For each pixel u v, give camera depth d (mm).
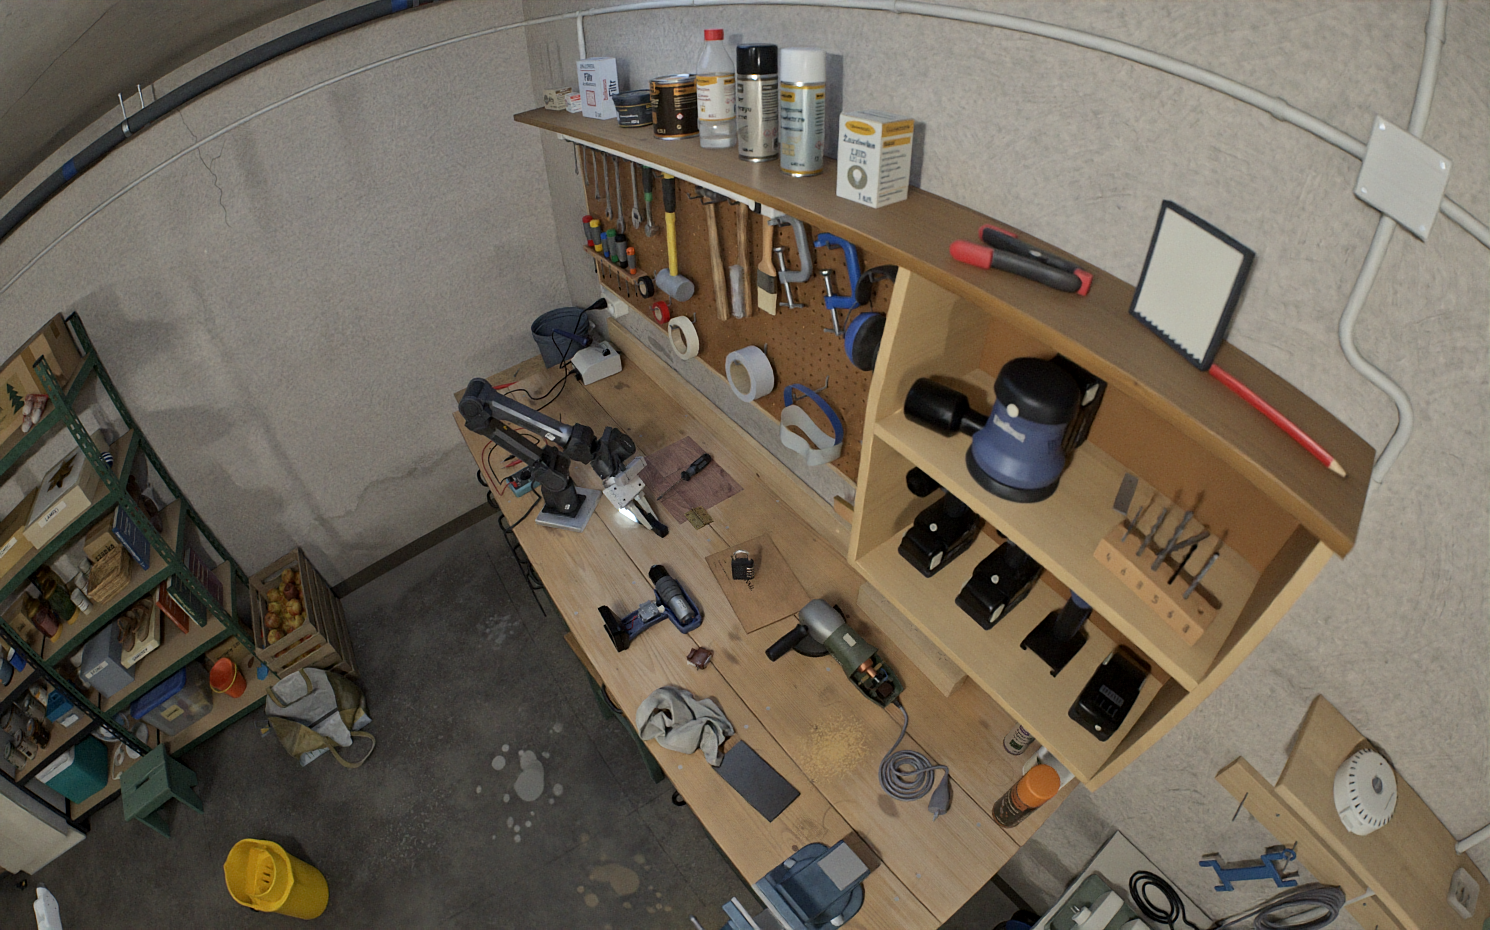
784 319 1216
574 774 1975
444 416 2340
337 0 1095
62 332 947
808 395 1175
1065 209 645
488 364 2341
